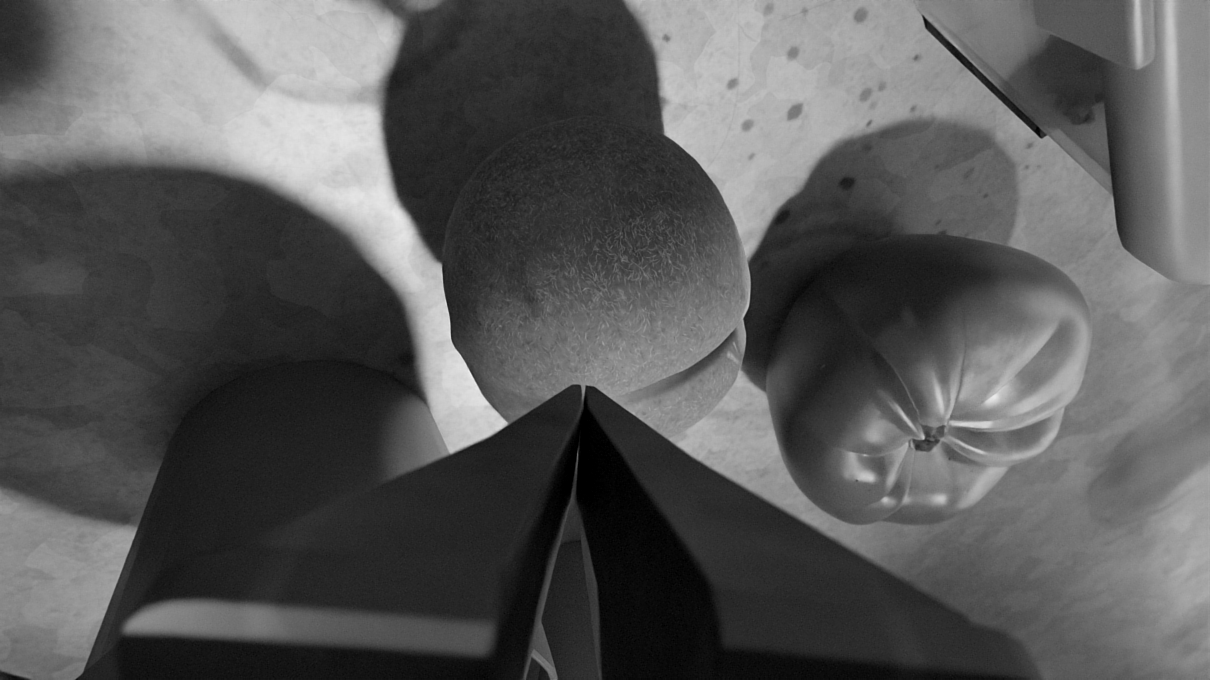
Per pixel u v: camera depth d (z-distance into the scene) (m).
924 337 0.206
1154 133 0.126
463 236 0.168
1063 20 0.122
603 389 0.162
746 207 0.232
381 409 0.210
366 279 0.210
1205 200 0.136
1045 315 0.216
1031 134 0.248
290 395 0.205
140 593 0.164
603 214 0.156
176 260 0.192
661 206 0.158
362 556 0.069
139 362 0.205
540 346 0.158
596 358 0.157
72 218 0.180
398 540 0.072
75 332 0.196
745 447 0.299
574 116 0.200
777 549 0.080
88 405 0.209
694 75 0.203
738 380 0.276
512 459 0.098
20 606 0.241
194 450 0.196
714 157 0.219
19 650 0.251
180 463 0.197
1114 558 0.448
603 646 0.112
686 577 0.077
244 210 0.190
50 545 0.231
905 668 0.066
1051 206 0.269
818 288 0.240
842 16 0.206
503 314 0.159
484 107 0.192
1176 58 0.116
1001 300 0.210
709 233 0.162
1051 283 0.219
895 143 0.235
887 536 0.367
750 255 0.244
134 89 0.169
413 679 0.067
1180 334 0.336
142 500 0.231
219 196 0.186
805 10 0.202
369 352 0.224
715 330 0.164
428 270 0.214
